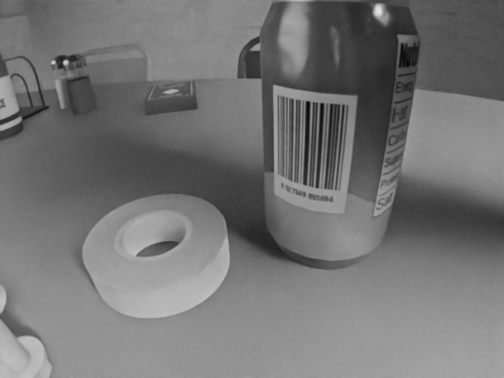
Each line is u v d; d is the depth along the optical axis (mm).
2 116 347
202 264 130
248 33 1043
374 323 120
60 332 120
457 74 907
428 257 149
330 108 103
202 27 1070
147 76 967
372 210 126
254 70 926
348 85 97
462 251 150
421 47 903
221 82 518
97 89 570
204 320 128
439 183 211
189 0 1026
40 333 118
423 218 178
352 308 128
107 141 314
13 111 359
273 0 109
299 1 95
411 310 123
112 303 129
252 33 1039
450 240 159
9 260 160
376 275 143
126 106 430
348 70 95
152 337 120
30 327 121
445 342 107
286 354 112
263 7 981
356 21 88
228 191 216
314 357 110
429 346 107
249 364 109
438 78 937
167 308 127
